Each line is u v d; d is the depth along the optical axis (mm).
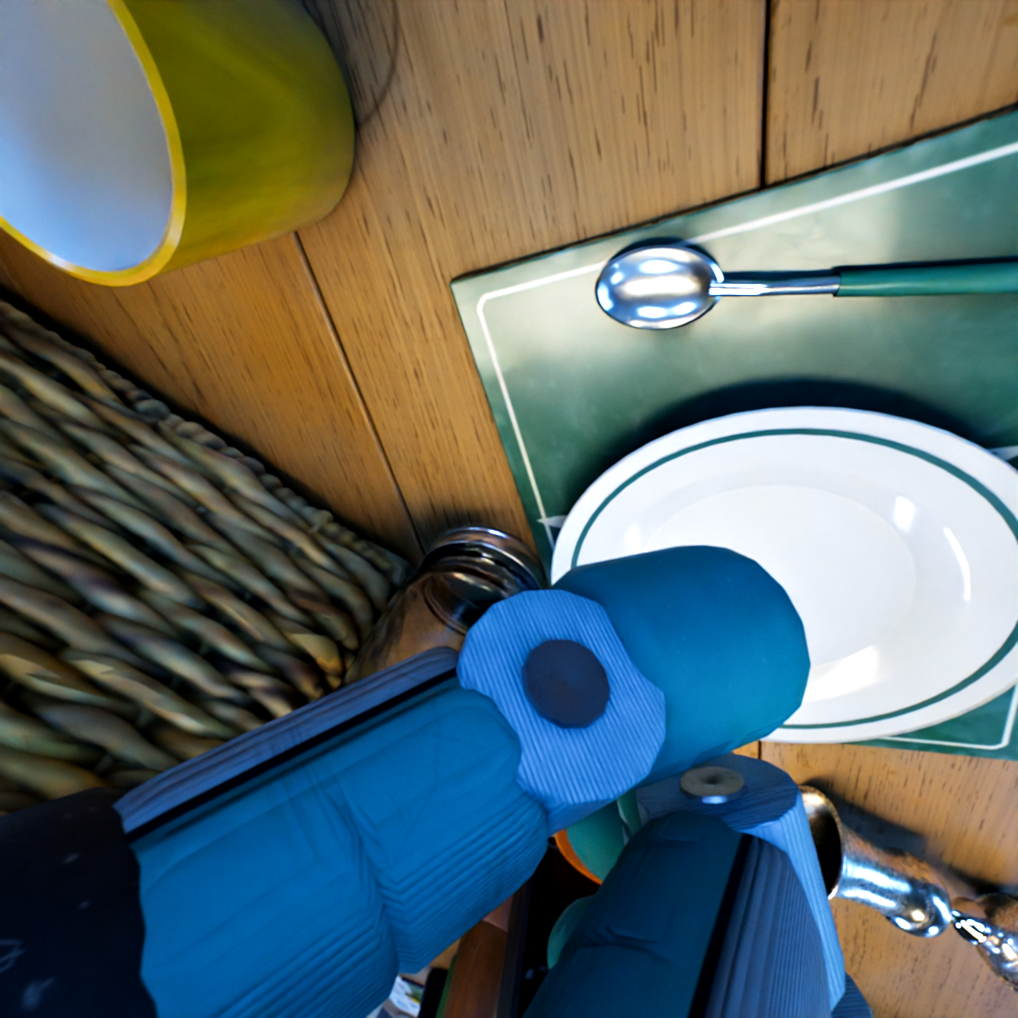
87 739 189
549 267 199
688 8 155
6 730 181
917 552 213
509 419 241
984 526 192
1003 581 202
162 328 275
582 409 228
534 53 170
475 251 209
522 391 231
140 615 224
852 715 261
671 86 165
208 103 131
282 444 297
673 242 183
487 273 207
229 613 241
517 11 166
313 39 173
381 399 261
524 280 205
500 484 270
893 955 416
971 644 221
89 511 241
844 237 169
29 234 154
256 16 150
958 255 164
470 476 272
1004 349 175
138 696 204
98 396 277
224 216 149
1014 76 146
